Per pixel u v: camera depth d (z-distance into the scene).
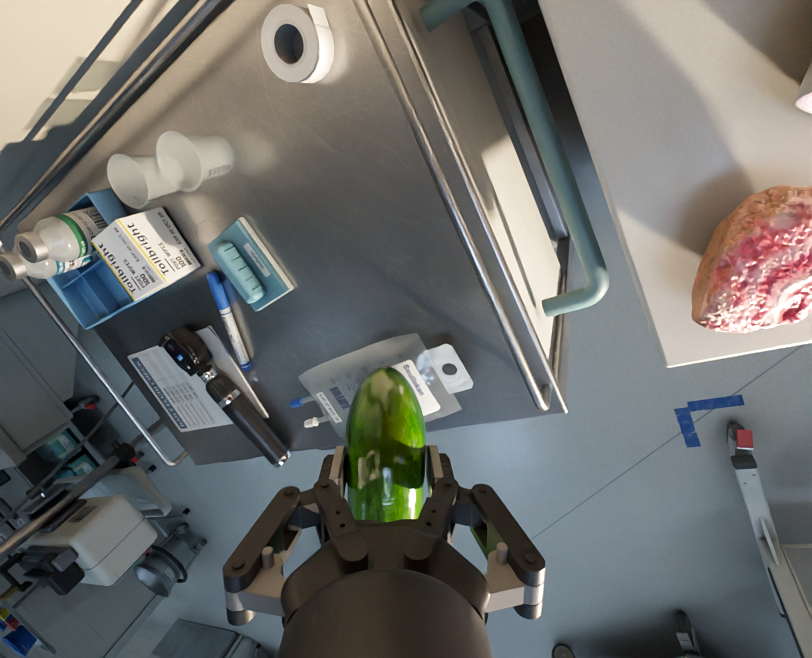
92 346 2.441
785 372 1.162
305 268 0.442
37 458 2.781
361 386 0.253
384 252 0.398
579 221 0.389
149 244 0.449
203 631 3.824
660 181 0.310
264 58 0.358
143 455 2.822
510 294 0.371
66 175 0.513
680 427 1.344
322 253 0.425
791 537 1.373
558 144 0.371
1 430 1.111
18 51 0.331
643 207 0.321
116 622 2.886
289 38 0.337
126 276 0.463
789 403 1.194
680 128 0.292
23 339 1.209
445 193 0.312
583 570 1.788
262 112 0.380
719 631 1.662
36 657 2.527
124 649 4.448
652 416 1.363
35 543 0.782
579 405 1.443
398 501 0.246
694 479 1.408
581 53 0.293
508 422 1.586
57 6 0.308
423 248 0.382
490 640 2.282
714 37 0.265
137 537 0.782
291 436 0.581
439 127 0.331
